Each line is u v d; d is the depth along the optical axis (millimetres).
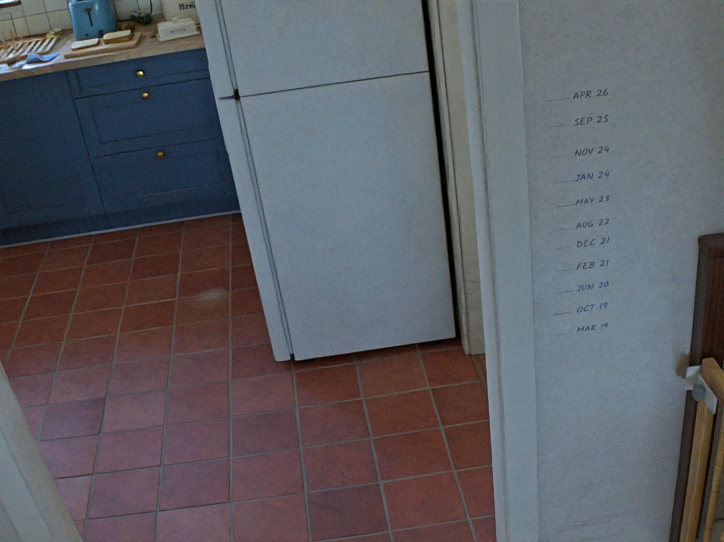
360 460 2750
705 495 2064
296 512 2583
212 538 2523
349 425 2898
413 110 2741
